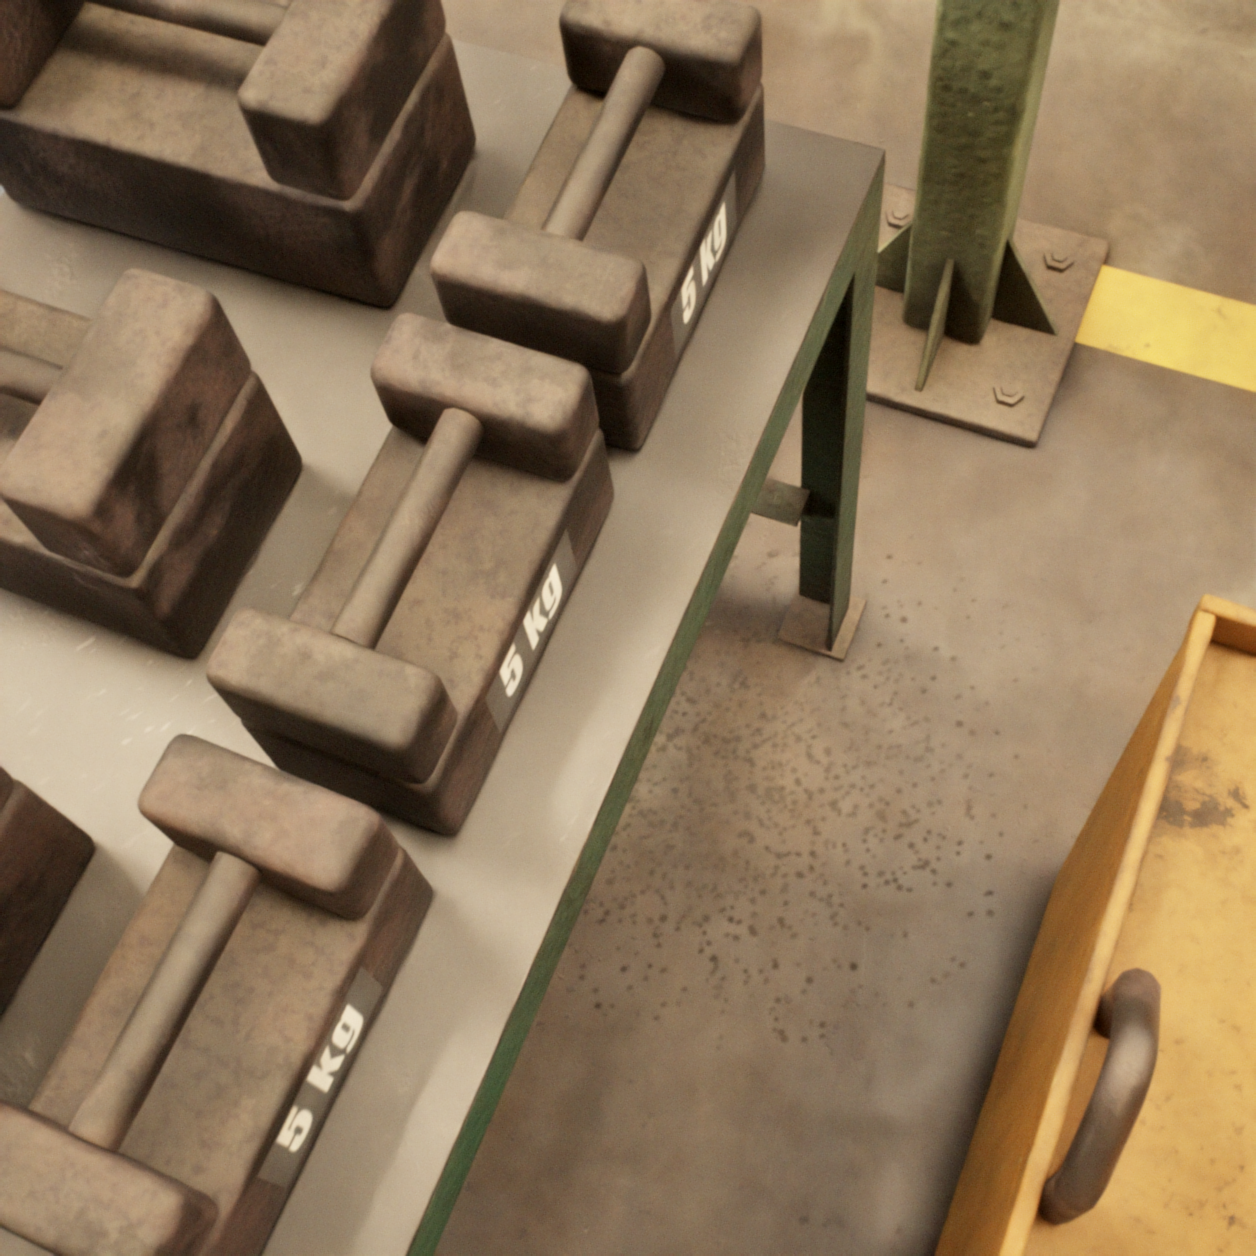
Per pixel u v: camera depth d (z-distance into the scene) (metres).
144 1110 0.499
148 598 0.570
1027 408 1.134
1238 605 0.660
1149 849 0.648
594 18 0.611
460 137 0.685
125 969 0.518
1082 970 0.623
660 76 0.611
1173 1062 0.614
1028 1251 0.593
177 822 0.497
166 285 0.549
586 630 0.609
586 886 0.601
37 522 0.534
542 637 0.594
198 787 0.500
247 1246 0.512
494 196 0.695
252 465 0.607
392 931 0.540
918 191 1.038
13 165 0.684
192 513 0.578
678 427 0.641
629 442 0.630
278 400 0.663
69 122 0.646
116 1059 0.472
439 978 0.561
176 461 0.557
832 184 0.682
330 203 0.620
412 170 0.652
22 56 0.642
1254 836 0.646
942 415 1.140
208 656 0.619
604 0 0.614
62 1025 0.566
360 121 0.599
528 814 0.582
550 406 0.544
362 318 0.676
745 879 1.028
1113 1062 0.528
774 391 0.644
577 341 0.577
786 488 0.967
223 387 0.570
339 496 0.642
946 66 0.934
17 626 0.632
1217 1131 0.603
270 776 0.499
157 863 0.587
